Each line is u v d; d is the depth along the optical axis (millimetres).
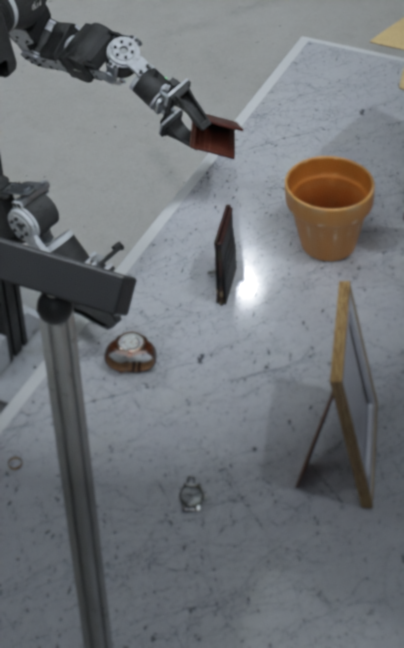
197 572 1462
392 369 1721
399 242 1954
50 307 873
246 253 1955
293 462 1593
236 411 1673
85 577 1044
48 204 1724
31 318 2248
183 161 3505
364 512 1519
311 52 2474
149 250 1977
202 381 1725
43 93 3868
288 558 1470
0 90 3901
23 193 1716
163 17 4242
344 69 2410
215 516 1529
